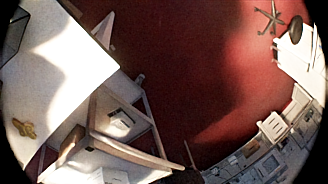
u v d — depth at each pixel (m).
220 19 1.199
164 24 1.108
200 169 3.292
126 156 0.488
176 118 1.768
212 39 1.298
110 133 0.881
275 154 2.067
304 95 2.289
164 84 1.434
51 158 1.644
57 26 0.169
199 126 2.021
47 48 0.180
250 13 1.229
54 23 0.165
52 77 0.209
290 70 1.441
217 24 1.221
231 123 2.300
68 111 0.257
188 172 1.610
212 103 1.812
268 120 2.591
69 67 0.212
